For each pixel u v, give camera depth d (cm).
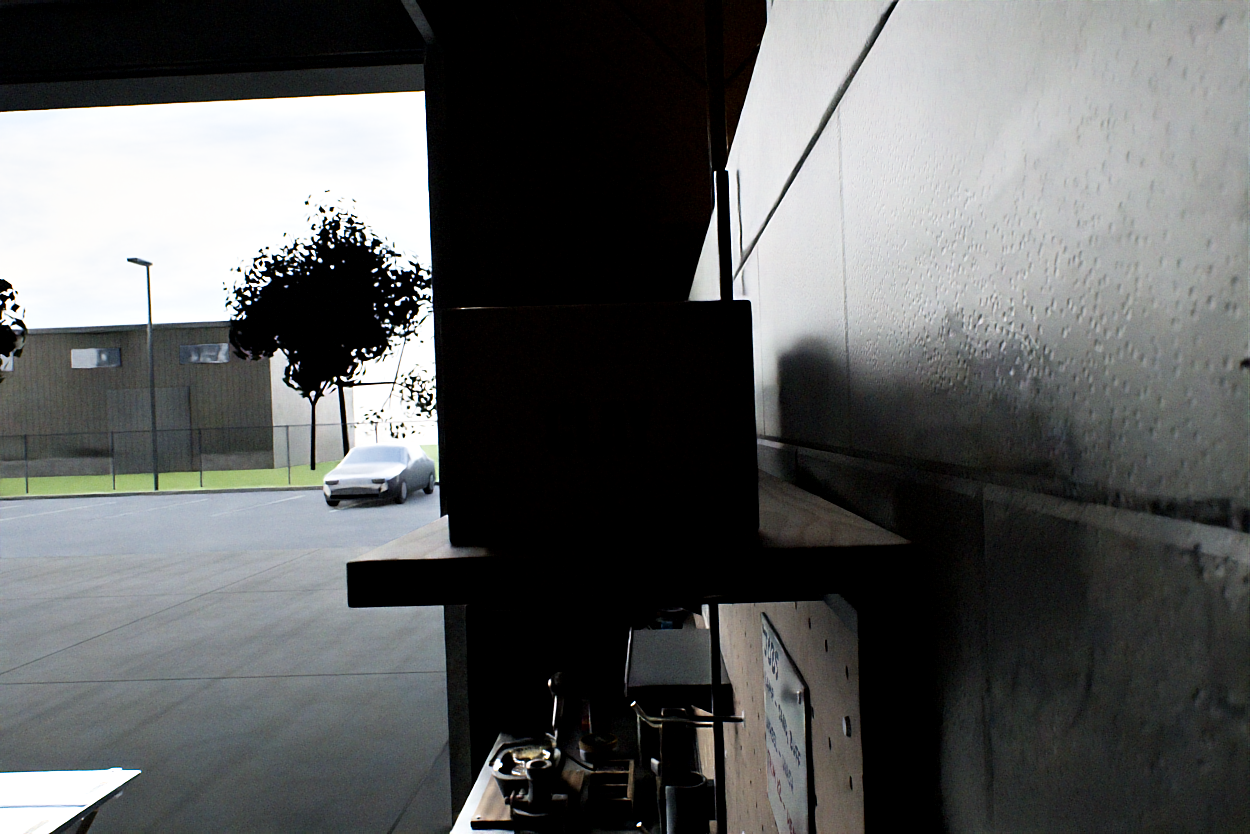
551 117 296.9
